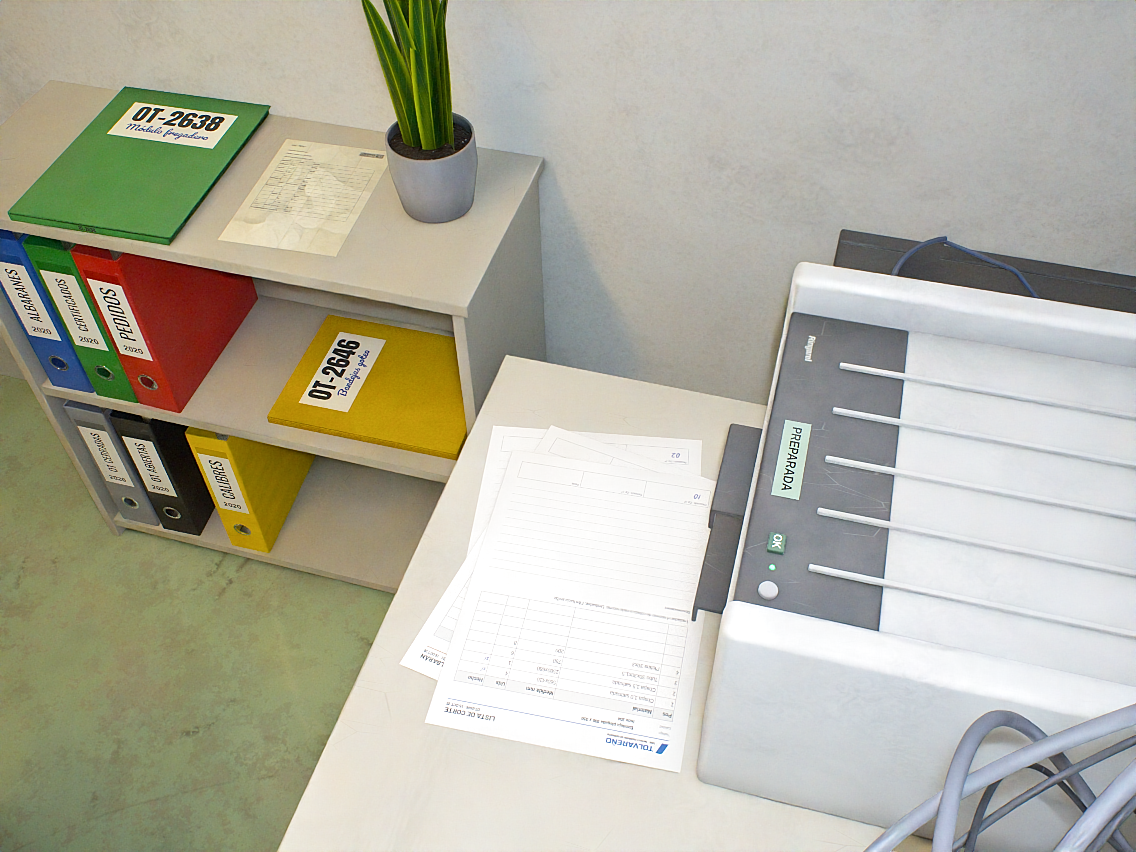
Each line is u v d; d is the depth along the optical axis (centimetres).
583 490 105.6
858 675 68.3
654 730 89.3
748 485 84.3
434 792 86.5
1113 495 79.5
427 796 86.3
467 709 90.8
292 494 212.0
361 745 89.2
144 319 164.0
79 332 170.0
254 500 195.4
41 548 213.2
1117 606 73.4
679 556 100.4
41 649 198.5
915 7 128.3
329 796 86.5
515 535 102.3
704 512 103.6
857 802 80.9
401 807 85.8
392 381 180.6
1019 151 137.7
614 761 88.0
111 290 160.0
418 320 190.6
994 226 146.5
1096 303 139.5
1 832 176.6
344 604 203.6
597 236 167.1
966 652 67.6
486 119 157.0
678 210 159.2
